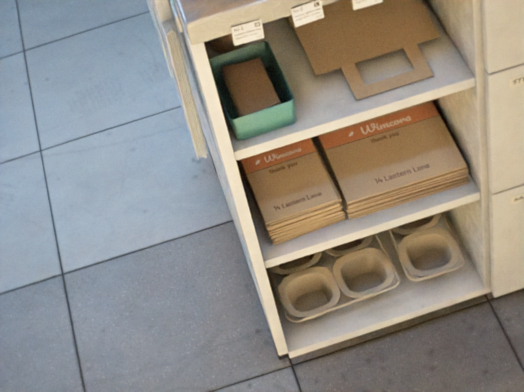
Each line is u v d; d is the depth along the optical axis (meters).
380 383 2.059
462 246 2.112
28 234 2.462
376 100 1.664
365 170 1.872
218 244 2.351
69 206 2.499
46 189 2.550
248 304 2.233
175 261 2.339
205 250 2.346
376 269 2.094
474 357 2.061
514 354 2.050
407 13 1.752
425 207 1.851
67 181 2.553
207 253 2.339
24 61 2.880
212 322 2.218
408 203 1.863
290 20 1.789
